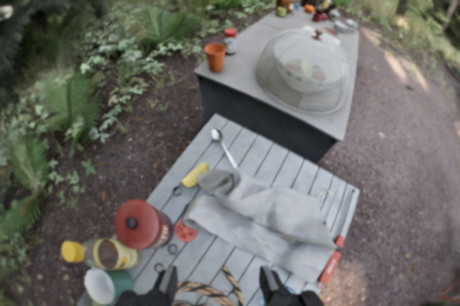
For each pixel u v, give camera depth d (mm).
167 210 421
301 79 474
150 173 1307
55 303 671
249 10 2515
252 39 750
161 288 106
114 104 1648
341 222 403
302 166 481
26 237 838
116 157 1360
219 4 2225
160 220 321
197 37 2194
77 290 796
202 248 380
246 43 730
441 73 2606
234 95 636
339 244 356
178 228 394
